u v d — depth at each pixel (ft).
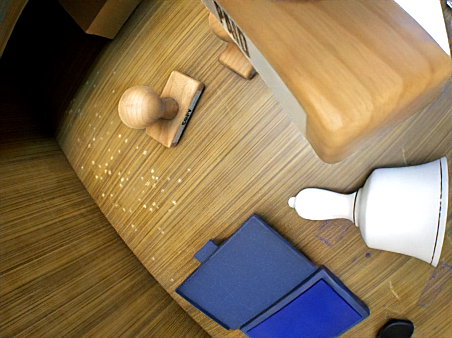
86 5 0.755
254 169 0.818
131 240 0.995
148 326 0.800
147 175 0.929
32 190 0.802
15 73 1.056
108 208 1.008
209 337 0.941
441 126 0.635
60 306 0.618
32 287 0.584
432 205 0.462
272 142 0.791
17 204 0.714
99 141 0.978
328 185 0.761
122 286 0.847
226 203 0.858
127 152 0.943
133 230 0.984
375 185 0.569
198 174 0.872
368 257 0.750
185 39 0.824
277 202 0.811
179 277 0.953
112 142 0.959
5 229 0.621
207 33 0.800
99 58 0.935
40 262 0.662
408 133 0.672
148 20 0.853
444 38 0.556
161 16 0.837
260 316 0.842
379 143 0.702
